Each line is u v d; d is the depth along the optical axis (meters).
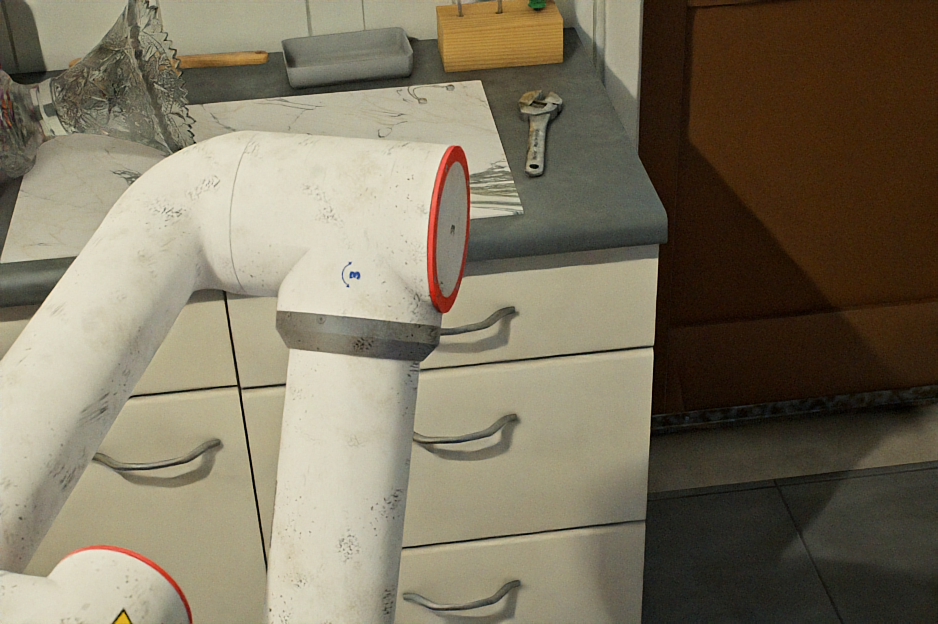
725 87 2.320
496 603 1.924
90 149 1.762
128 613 0.686
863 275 2.565
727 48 2.282
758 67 2.308
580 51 1.969
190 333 1.623
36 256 1.552
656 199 1.619
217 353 1.643
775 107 2.352
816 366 2.649
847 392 2.694
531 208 1.611
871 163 2.437
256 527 1.795
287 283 0.962
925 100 2.383
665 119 2.322
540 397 1.741
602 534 1.880
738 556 2.412
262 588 1.853
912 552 2.406
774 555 2.411
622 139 1.745
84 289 0.883
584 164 1.694
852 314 2.593
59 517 1.744
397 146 0.965
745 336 2.588
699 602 2.326
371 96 1.863
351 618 0.946
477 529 1.846
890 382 2.694
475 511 1.828
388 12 1.992
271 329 1.635
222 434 1.708
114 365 0.858
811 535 2.449
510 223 1.584
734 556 2.412
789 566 2.388
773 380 2.654
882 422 2.698
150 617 0.695
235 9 1.960
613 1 2.013
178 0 1.943
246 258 0.962
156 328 0.906
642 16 2.046
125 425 1.681
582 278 1.653
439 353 1.684
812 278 2.554
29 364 0.827
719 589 2.349
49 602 0.681
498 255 1.585
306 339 0.949
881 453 2.623
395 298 0.943
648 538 2.456
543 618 1.952
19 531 0.759
